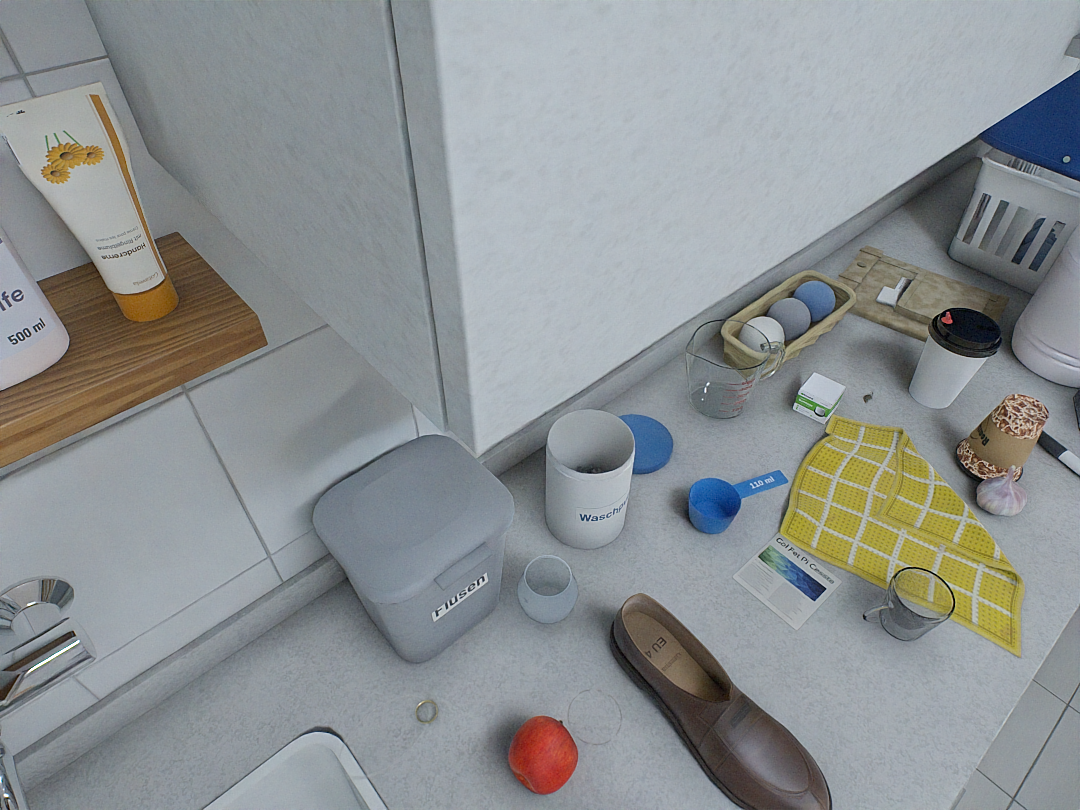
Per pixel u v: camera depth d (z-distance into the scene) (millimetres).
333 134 223
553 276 238
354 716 724
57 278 448
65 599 582
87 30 396
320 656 770
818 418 1019
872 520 899
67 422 379
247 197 329
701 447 988
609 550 867
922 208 1458
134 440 559
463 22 162
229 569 714
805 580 838
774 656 771
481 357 236
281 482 696
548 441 795
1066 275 1005
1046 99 1093
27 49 383
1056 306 1027
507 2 168
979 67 401
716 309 1132
